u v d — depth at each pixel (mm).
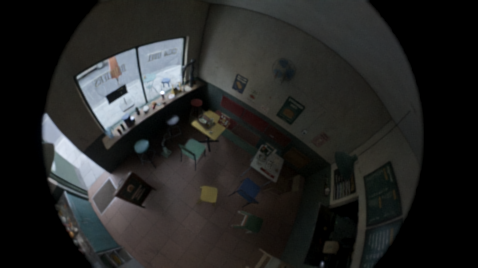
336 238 2120
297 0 375
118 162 1924
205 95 3284
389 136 953
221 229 1961
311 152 2613
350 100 1447
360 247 544
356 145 1776
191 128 3194
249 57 2020
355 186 1365
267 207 2476
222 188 2499
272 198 2642
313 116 2085
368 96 1166
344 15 220
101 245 589
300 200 2772
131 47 1037
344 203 1489
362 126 1507
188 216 1946
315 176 2831
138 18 784
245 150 3173
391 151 834
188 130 3128
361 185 1246
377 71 435
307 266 1046
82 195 996
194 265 1353
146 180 2062
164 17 1096
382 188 766
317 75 1586
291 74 1647
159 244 1410
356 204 2096
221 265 1475
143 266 933
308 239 1572
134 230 1371
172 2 958
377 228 490
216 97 3129
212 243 1739
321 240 1333
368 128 1428
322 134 2180
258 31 1592
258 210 2388
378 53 240
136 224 1463
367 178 1166
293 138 2679
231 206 2309
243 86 2520
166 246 1436
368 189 1037
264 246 1885
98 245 531
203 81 2983
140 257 1072
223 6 1449
